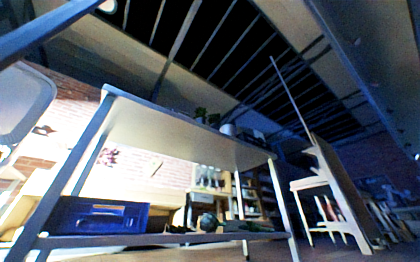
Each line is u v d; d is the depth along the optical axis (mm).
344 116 6119
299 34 3531
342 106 5620
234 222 908
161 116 820
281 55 3922
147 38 3625
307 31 3477
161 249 1787
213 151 1191
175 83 4734
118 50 3860
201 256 1347
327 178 2002
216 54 3954
